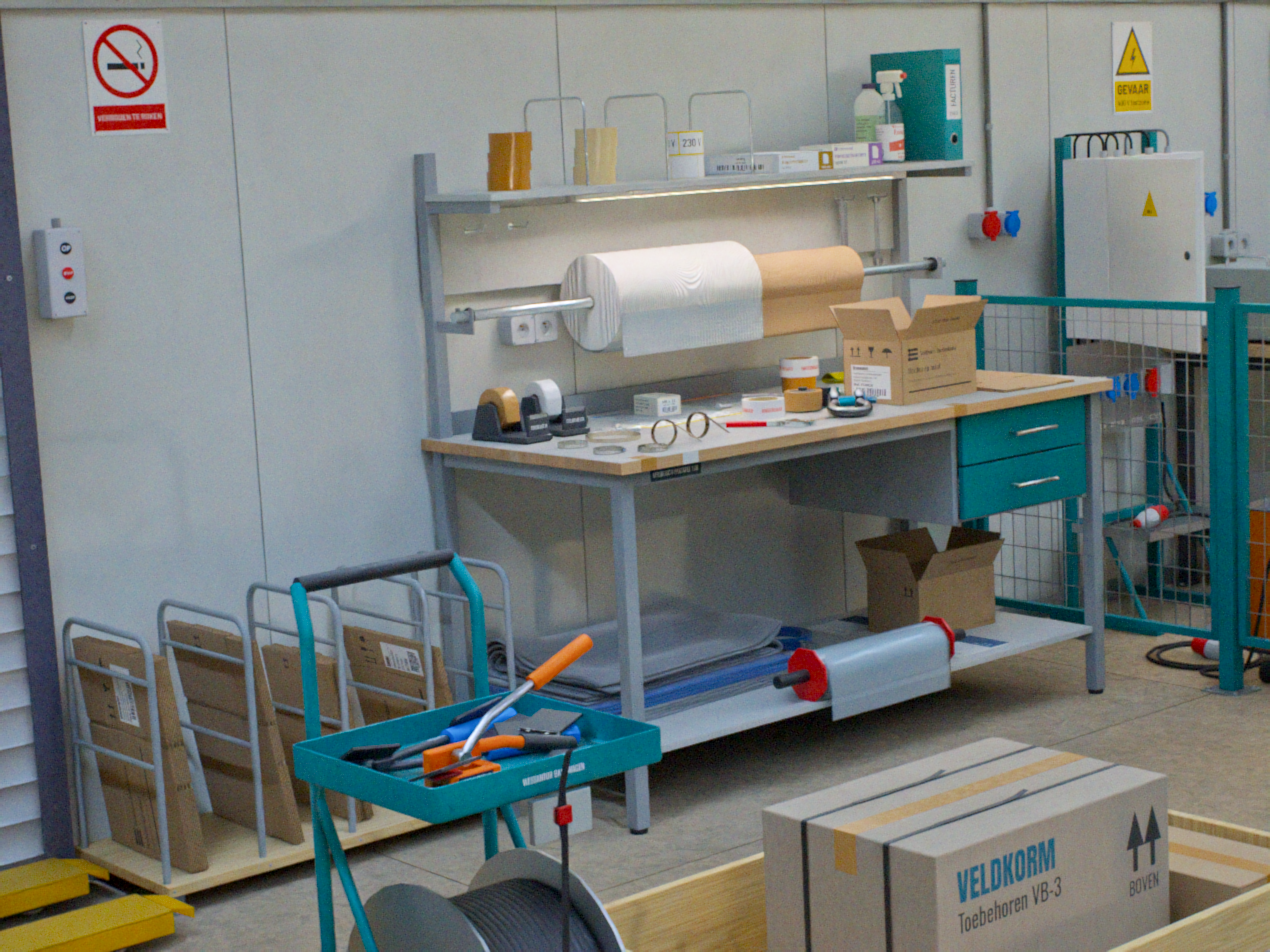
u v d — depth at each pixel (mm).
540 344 6186
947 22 7112
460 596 5798
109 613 5421
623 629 5460
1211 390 6496
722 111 6541
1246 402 6430
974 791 4014
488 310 5830
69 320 5294
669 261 6109
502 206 6066
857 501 6455
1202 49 7952
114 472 5400
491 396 5828
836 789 4067
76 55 5251
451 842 5543
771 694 6004
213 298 5532
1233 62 8073
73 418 5320
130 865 5241
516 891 3338
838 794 4037
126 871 5211
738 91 6215
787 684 5848
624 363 6382
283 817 5322
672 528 6548
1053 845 3867
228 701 5351
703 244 6270
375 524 5889
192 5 5406
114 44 5306
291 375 5690
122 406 5399
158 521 5485
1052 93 7460
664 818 5651
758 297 6277
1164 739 6130
